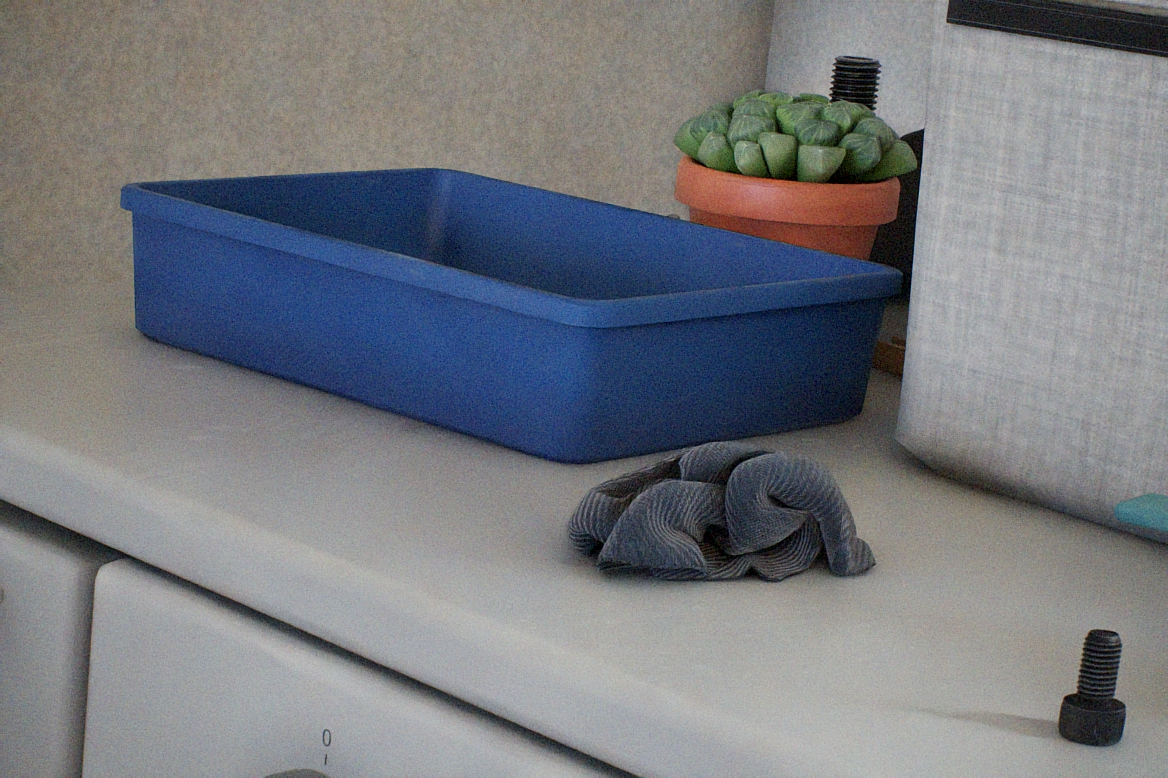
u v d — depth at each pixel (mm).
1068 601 691
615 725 602
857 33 1374
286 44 1220
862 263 865
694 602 662
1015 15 757
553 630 631
